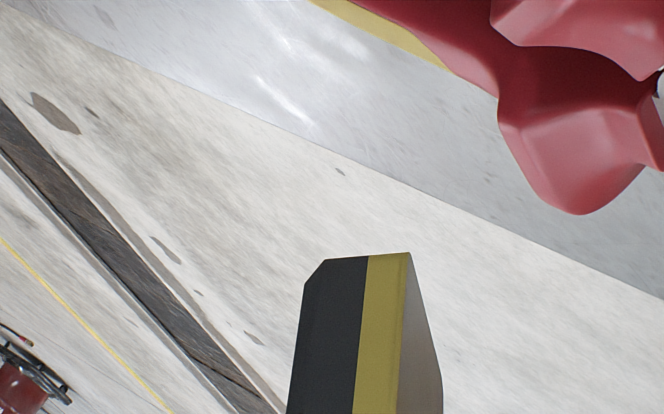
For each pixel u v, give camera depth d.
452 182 0.320
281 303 4.803
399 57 0.286
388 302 0.141
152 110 3.955
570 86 0.194
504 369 3.898
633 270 0.299
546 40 0.175
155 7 0.345
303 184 3.679
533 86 0.196
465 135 0.296
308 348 0.139
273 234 4.207
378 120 0.318
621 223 0.285
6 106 4.932
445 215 3.250
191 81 0.372
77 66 4.052
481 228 3.180
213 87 0.366
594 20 0.168
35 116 4.797
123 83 3.919
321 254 4.075
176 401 8.002
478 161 0.303
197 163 4.099
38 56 4.208
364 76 0.303
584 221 0.295
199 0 0.325
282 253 4.310
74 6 0.381
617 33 0.172
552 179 0.202
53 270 7.009
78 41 3.863
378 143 0.329
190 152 4.054
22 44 4.209
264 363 5.745
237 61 0.341
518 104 0.196
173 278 5.508
